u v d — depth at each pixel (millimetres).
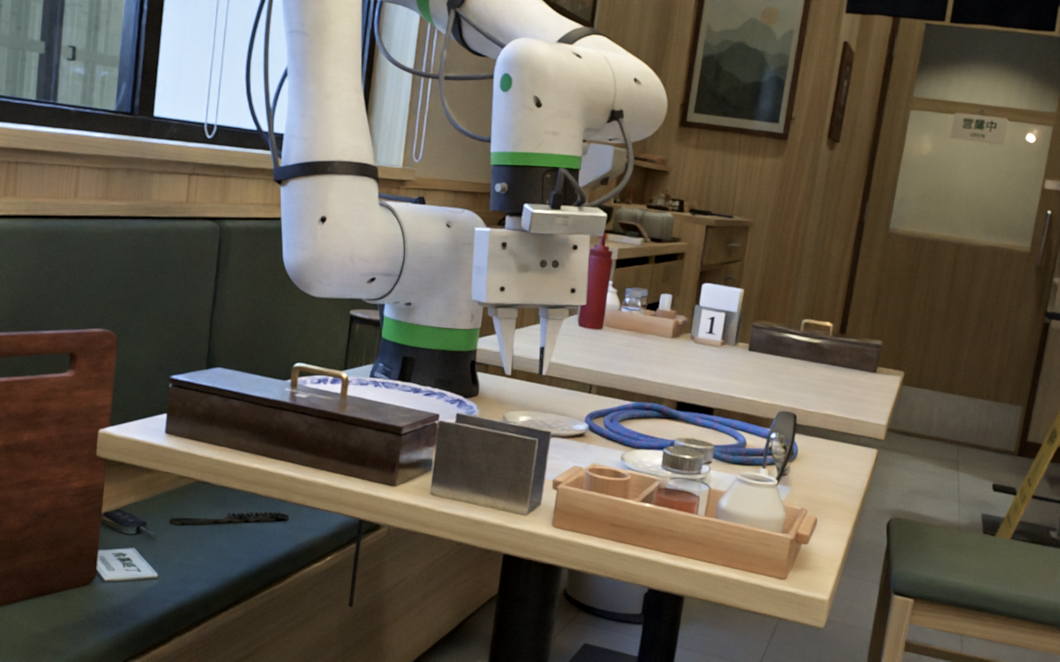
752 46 5282
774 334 2687
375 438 1235
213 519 1932
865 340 2664
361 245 1582
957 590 2182
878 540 4131
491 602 3047
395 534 2281
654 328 2754
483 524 1172
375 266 1603
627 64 1468
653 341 2645
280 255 2425
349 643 2168
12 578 1511
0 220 1717
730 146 5359
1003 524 4270
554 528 1169
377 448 1236
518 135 1386
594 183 3537
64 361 1873
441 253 1666
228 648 1766
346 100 1595
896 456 5619
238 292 2303
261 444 1279
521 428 1240
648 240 3928
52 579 1560
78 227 1854
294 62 1601
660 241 4009
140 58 2220
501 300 1414
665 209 4566
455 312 1705
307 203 1568
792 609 1088
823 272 6265
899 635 2216
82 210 1890
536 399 1803
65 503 1555
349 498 1213
